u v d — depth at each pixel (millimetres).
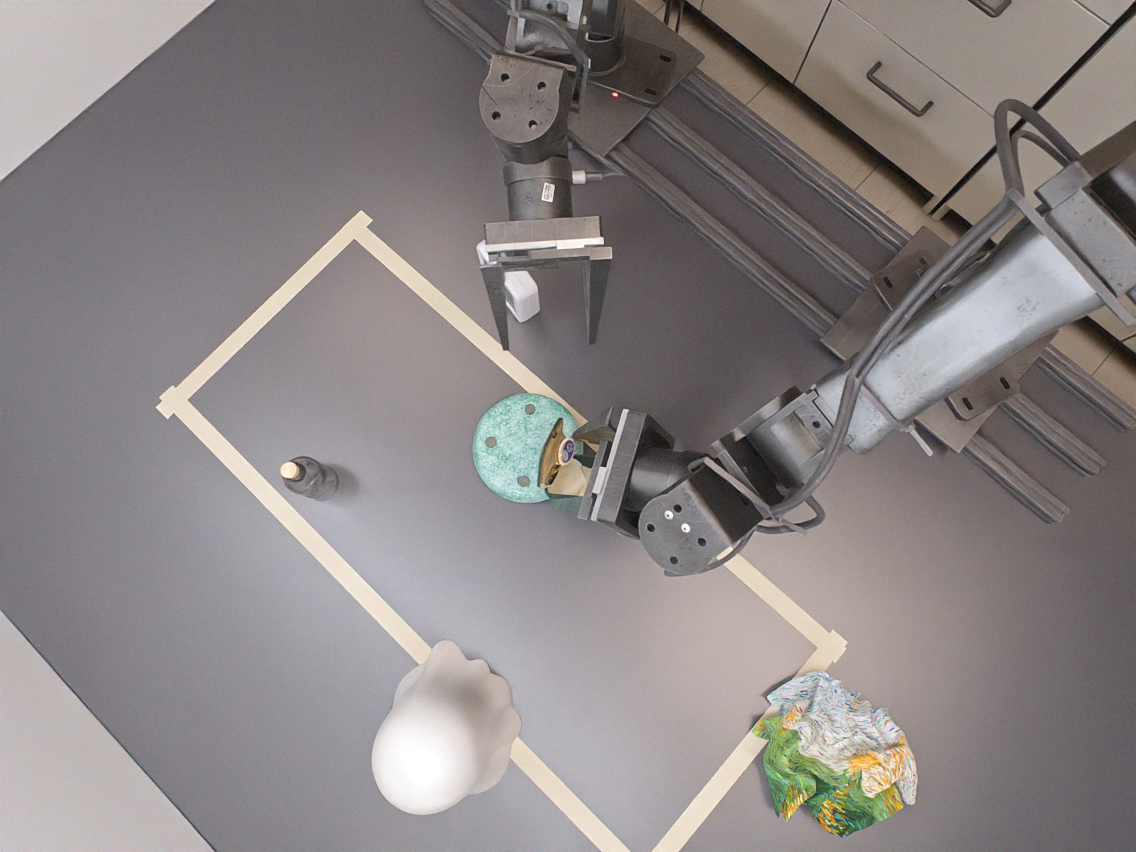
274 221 870
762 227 866
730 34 1693
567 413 791
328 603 778
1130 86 1146
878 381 481
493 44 896
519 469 776
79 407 823
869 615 773
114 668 765
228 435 816
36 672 740
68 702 741
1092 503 797
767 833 730
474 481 804
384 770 583
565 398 823
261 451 812
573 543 790
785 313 843
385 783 582
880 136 1595
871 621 772
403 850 728
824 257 838
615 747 747
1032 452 809
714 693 757
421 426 817
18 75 814
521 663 764
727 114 888
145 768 744
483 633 771
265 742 749
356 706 756
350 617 775
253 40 921
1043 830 730
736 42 1779
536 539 791
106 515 798
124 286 853
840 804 727
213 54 917
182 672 764
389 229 867
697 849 727
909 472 805
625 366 831
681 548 524
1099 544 788
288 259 859
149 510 799
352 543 791
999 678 760
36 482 806
